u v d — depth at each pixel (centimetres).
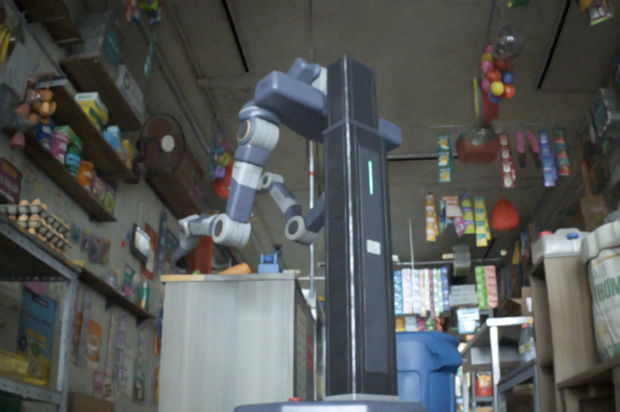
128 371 405.4
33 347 283.5
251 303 216.7
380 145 179.8
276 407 139.3
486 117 398.7
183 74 465.3
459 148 500.5
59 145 301.9
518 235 772.1
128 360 407.3
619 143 510.6
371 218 166.9
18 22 275.5
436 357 298.5
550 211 710.1
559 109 516.2
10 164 272.3
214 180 531.0
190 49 445.3
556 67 457.6
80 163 333.6
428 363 299.3
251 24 421.2
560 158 488.3
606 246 165.1
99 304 368.5
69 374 319.8
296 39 437.5
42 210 207.1
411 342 302.6
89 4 353.1
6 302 262.3
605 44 423.2
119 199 410.0
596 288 168.1
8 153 270.7
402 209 733.8
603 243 165.9
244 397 203.7
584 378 151.2
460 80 482.0
